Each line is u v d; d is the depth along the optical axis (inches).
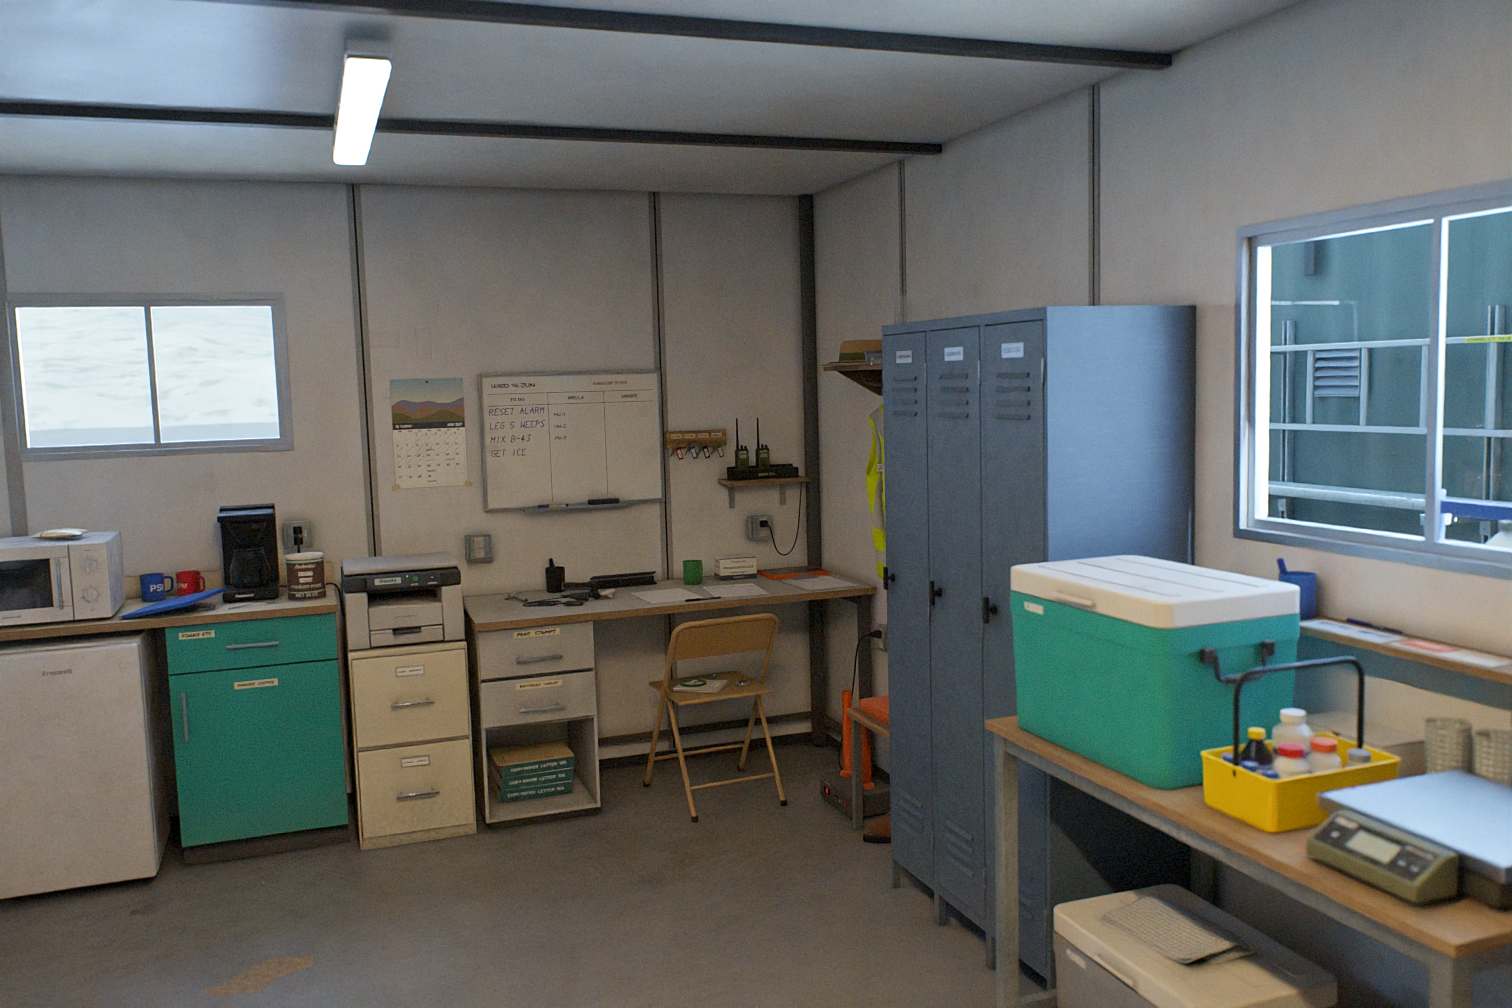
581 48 116.46
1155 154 127.96
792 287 214.52
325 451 190.36
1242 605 96.14
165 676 185.23
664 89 133.62
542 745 196.70
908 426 145.80
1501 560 94.42
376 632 175.04
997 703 130.46
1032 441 121.12
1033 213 149.64
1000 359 125.73
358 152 143.54
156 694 175.97
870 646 201.53
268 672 170.84
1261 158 114.07
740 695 189.24
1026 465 122.39
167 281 180.84
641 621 210.18
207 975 139.25
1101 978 108.71
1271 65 112.22
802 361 216.32
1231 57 116.88
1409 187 99.19
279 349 187.59
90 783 160.56
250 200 183.76
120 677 160.73
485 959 141.25
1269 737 98.65
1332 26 105.45
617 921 150.28
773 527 217.07
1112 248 135.63
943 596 140.24
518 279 198.26
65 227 175.77
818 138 163.22
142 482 181.94
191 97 131.26
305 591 175.18
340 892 161.34
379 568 176.92
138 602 178.31
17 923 154.56
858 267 197.00
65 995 135.51
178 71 120.63
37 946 147.88
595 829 181.62
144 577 177.85
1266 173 113.60
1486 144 92.60
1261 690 97.79
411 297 192.82
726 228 209.51
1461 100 94.34
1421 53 97.39
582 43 114.76
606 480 205.41
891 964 137.31
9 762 157.13
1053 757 106.20
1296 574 110.75
